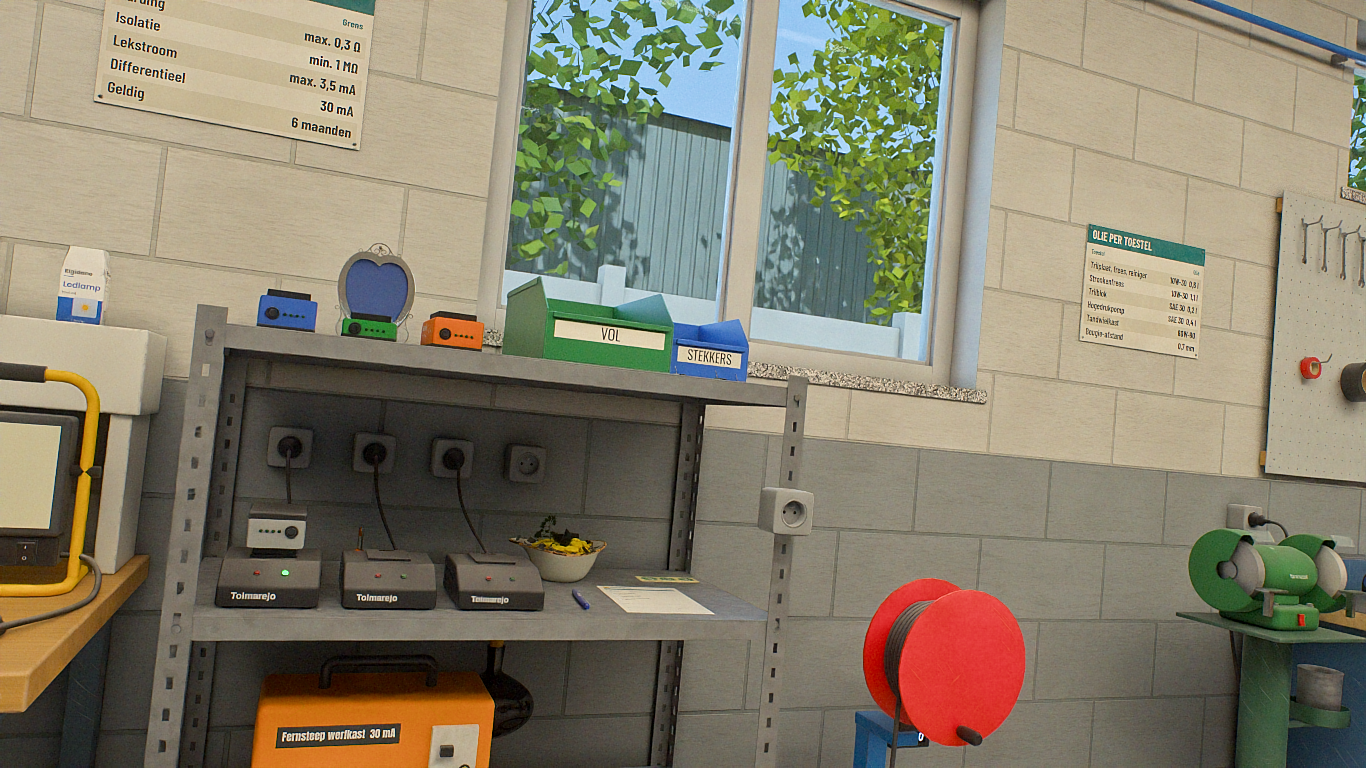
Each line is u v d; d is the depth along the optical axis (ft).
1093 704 7.665
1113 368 7.765
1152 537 7.924
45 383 4.365
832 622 6.729
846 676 6.771
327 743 4.350
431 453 5.665
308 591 4.142
